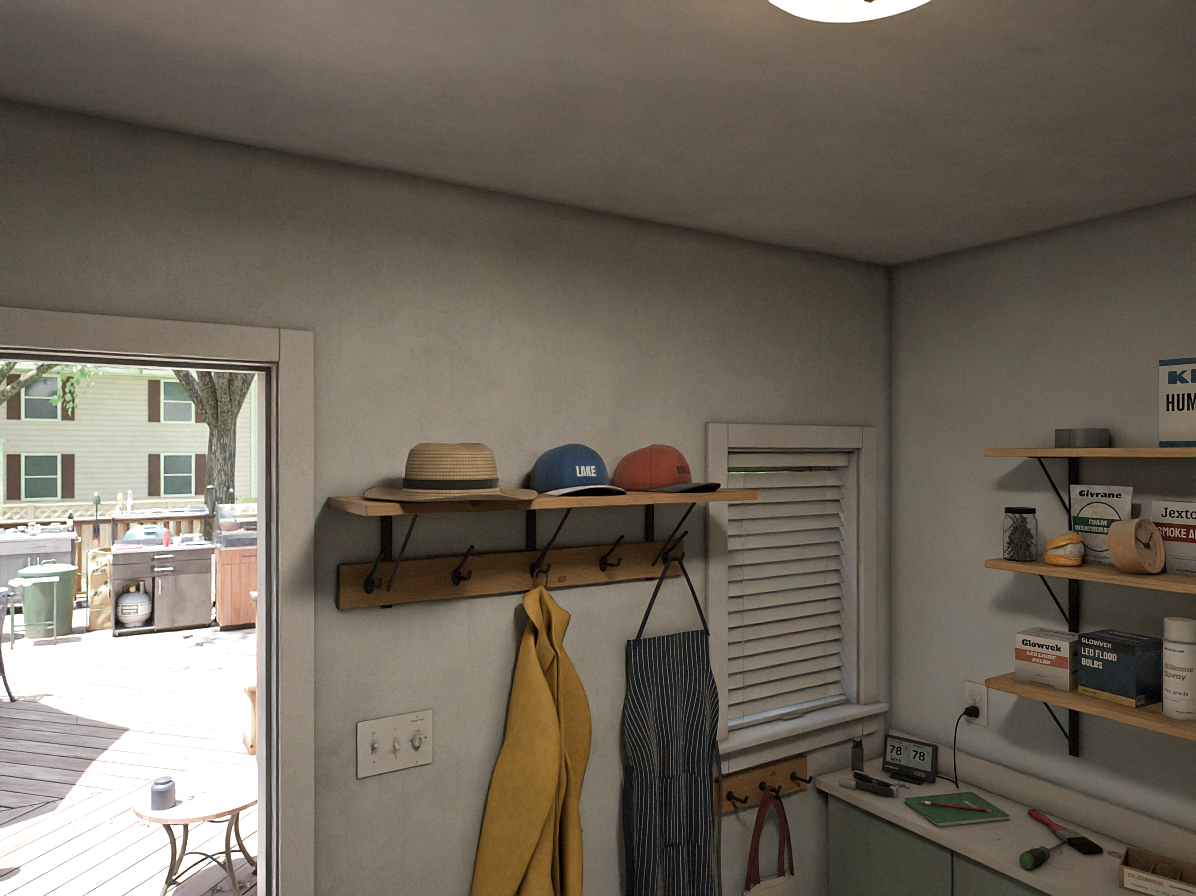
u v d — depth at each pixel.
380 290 1.677
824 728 2.366
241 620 8.364
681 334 2.104
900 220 2.043
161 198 1.462
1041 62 1.216
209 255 1.504
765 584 2.328
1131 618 1.967
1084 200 1.882
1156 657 1.825
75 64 1.219
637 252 2.028
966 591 2.336
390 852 1.688
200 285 1.496
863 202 1.896
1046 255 2.141
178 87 1.296
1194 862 1.831
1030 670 1.981
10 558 9.157
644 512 2.039
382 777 1.679
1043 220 2.044
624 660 2.006
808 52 1.185
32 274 1.359
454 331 1.765
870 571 2.475
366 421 1.661
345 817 1.638
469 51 1.181
